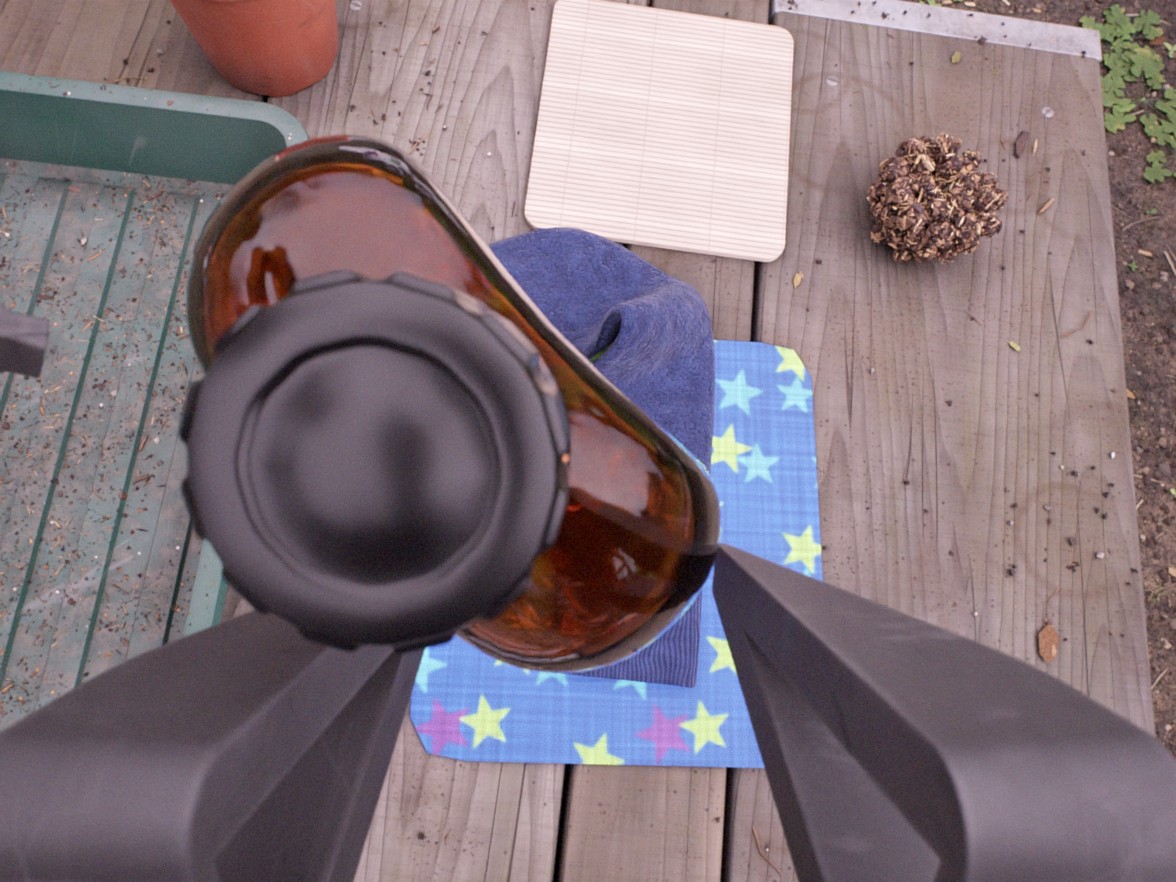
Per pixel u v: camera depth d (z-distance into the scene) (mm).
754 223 507
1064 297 513
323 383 66
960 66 557
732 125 525
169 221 478
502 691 422
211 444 67
